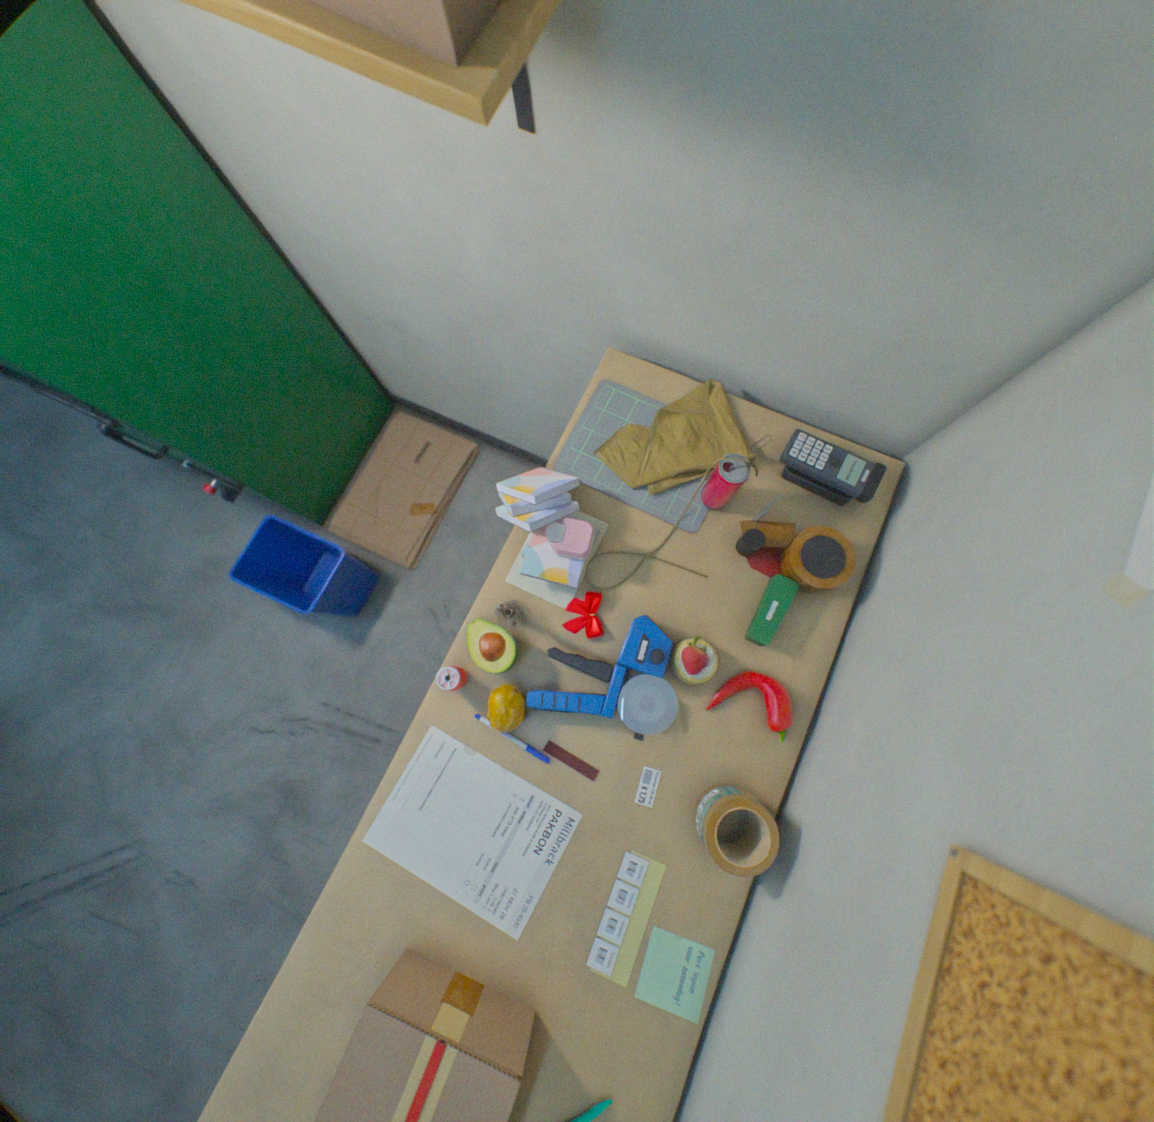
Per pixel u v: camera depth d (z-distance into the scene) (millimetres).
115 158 937
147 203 1002
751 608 874
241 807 1654
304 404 1539
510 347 1229
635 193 712
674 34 538
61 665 1761
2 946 1582
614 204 742
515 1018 718
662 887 781
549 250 880
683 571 890
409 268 1111
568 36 581
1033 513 558
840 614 870
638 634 821
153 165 988
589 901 778
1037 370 681
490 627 838
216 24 780
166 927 1585
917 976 427
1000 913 388
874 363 803
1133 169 490
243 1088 735
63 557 1844
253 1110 730
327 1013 752
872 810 594
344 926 775
